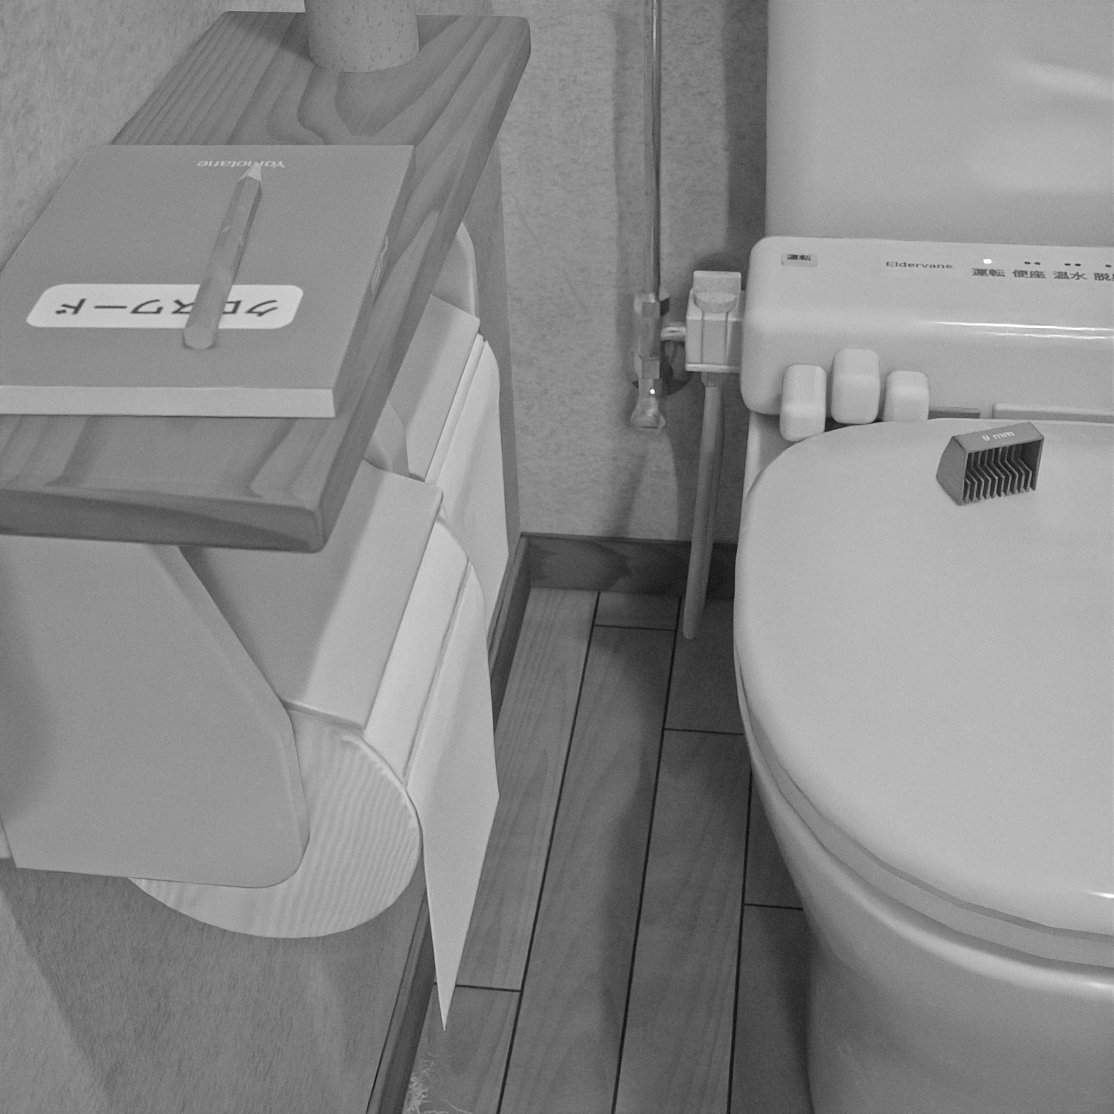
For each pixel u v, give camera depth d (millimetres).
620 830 1308
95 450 412
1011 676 777
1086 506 881
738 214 1312
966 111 1043
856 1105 971
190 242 481
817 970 992
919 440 943
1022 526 869
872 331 991
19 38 501
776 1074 1126
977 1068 800
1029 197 1072
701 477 1155
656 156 1221
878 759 742
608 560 1523
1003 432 876
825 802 734
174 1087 691
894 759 741
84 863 504
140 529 405
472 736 586
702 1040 1149
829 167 1078
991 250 1047
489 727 620
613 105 1273
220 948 740
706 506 1170
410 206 517
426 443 624
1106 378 987
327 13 598
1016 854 696
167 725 464
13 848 505
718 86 1253
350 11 595
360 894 524
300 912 533
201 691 454
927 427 956
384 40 604
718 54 1238
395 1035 1087
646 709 1418
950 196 1079
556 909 1246
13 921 532
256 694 457
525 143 1301
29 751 478
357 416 426
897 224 1096
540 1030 1159
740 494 1471
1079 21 999
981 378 998
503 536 755
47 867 508
